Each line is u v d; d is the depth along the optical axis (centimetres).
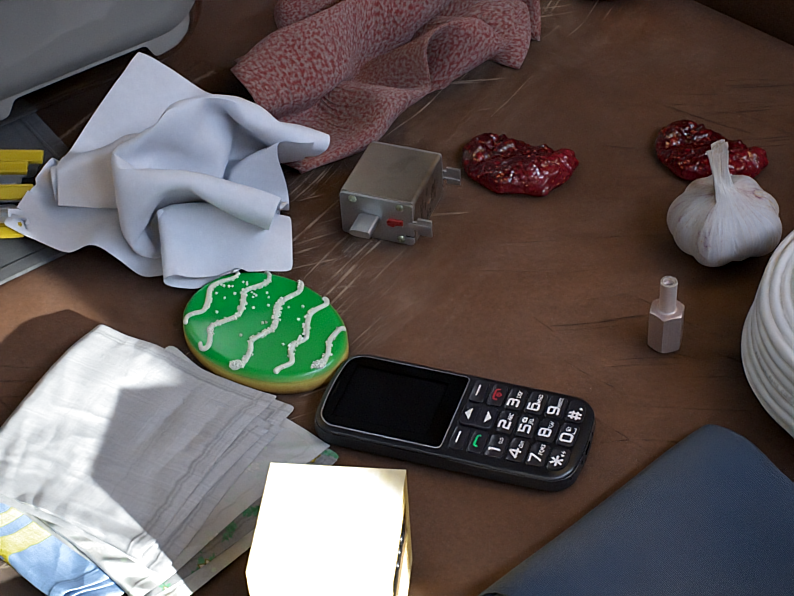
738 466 82.6
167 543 81.1
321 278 96.9
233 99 96.8
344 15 106.0
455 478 85.2
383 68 108.0
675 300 89.2
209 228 96.4
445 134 106.3
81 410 87.2
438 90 109.8
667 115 106.8
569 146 104.8
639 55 111.8
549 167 101.1
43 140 107.4
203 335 91.7
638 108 107.4
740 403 88.0
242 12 118.0
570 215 99.9
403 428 86.3
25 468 84.4
